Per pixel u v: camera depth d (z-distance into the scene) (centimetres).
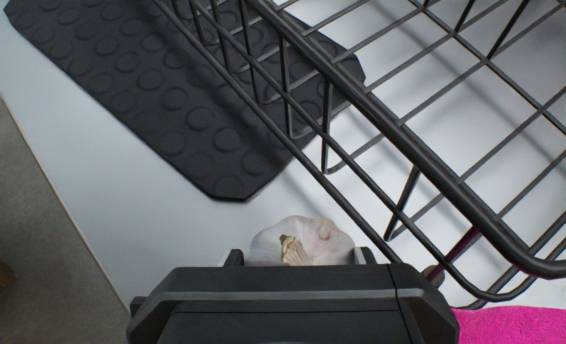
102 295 112.1
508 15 37.9
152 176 30.7
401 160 31.5
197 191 30.3
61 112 32.8
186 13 36.6
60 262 115.4
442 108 33.5
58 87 33.8
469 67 35.2
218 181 30.1
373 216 29.7
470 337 25.4
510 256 15.7
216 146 31.3
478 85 34.5
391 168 31.2
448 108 33.5
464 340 25.3
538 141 32.4
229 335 14.9
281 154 31.1
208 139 31.5
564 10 38.5
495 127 32.8
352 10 37.6
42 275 113.8
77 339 107.1
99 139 31.9
